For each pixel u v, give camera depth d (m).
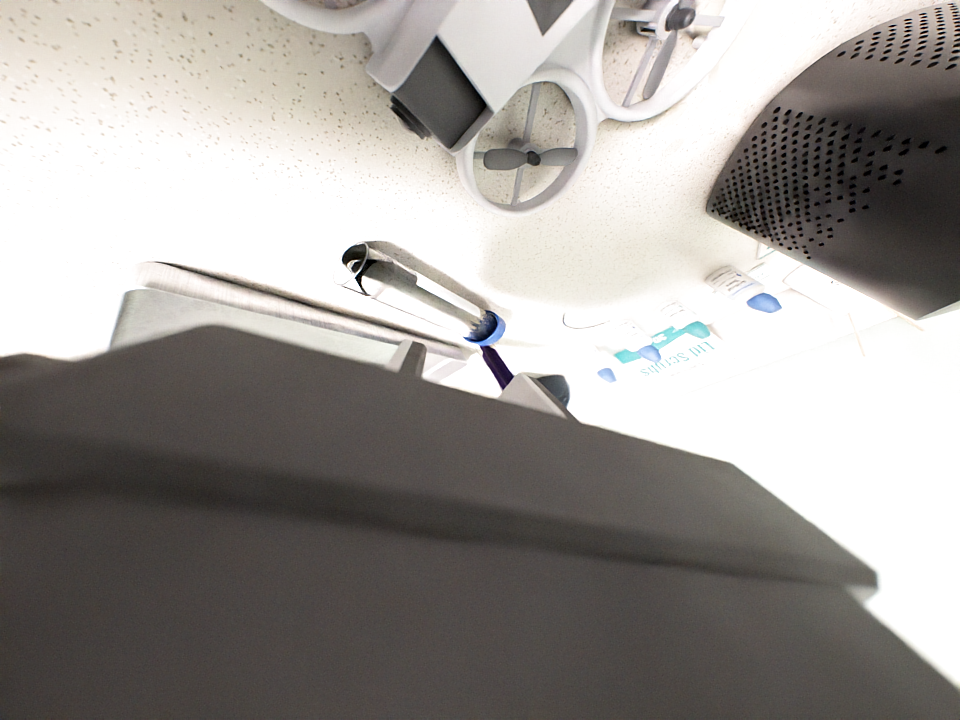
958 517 0.284
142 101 0.081
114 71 0.075
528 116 0.104
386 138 0.105
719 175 0.167
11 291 0.115
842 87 0.113
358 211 0.126
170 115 0.085
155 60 0.075
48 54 0.070
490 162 0.109
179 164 0.095
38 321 0.130
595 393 0.494
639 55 0.104
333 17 0.069
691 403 0.430
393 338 0.199
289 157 0.102
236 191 0.106
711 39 0.099
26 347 0.140
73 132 0.082
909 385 0.320
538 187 0.140
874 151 0.111
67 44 0.069
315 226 0.127
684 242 0.218
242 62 0.079
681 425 0.431
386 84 0.073
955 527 0.284
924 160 0.102
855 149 0.114
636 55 0.104
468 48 0.068
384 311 0.191
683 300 0.318
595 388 0.496
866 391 0.336
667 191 0.167
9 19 0.065
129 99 0.080
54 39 0.068
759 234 0.163
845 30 0.116
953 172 0.098
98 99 0.078
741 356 0.393
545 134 0.119
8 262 0.106
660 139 0.136
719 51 0.098
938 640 0.275
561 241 0.179
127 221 0.105
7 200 0.091
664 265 0.240
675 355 0.374
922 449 0.305
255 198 0.110
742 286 0.260
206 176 0.100
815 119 0.120
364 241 0.140
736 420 0.397
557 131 0.119
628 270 0.231
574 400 0.512
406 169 0.116
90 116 0.080
